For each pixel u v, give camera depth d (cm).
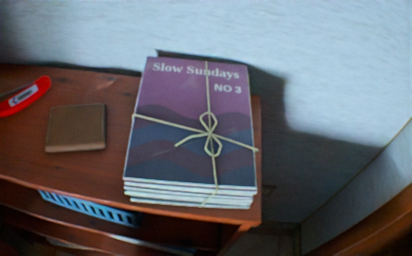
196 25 53.4
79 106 54.4
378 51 52.7
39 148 50.1
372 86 60.6
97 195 47.1
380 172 78.7
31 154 49.1
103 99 58.2
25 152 49.1
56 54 60.9
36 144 50.5
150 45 57.9
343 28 50.0
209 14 51.2
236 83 55.5
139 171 43.2
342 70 58.2
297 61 57.9
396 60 53.5
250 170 45.6
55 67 61.6
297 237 130.1
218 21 52.3
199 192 45.4
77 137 50.6
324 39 52.7
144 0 49.7
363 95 63.2
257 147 56.5
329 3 46.4
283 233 136.4
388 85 59.5
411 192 60.1
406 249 133.6
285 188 103.2
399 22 46.0
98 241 89.3
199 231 70.7
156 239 68.1
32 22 53.5
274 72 60.9
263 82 63.5
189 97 52.1
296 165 89.9
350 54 54.6
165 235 69.0
